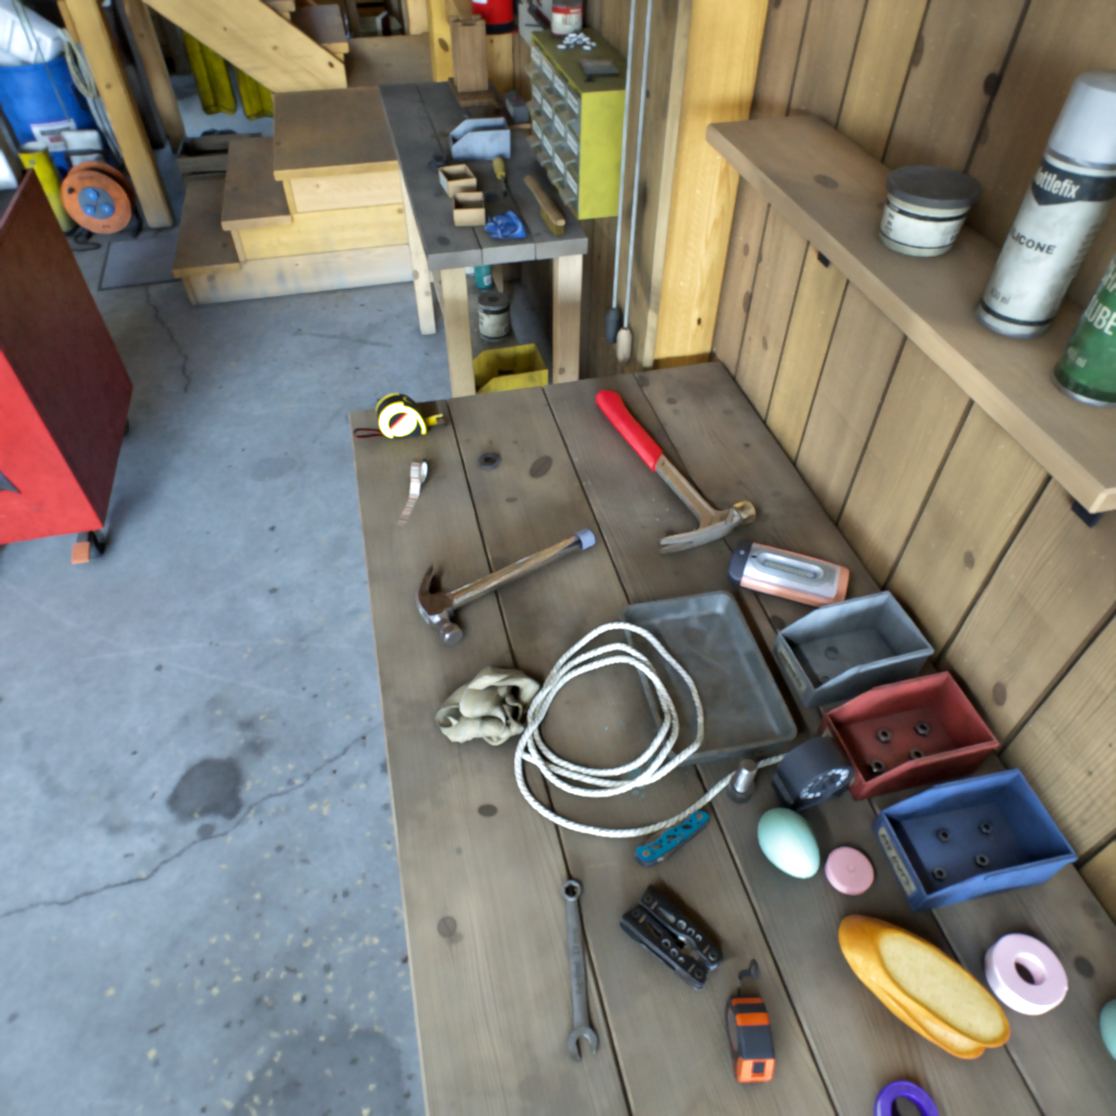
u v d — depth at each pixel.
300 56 3.686
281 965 1.614
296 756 1.940
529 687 1.028
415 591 1.171
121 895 1.709
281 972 1.605
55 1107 1.447
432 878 0.881
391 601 1.158
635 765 0.956
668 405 1.494
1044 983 0.787
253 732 1.986
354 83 3.880
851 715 0.997
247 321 3.344
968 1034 0.724
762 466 1.372
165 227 3.960
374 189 3.271
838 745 0.916
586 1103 0.738
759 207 1.350
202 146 4.167
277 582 2.332
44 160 3.651
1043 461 0.630
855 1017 0.788
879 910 0.859
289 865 1.755
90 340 2.443
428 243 1.865
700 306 1.558
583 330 2.661
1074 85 0.609
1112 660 0.805
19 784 1.886
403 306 3.436
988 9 0.814
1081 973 0.817
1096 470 0.595
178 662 2.132
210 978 1.597
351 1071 1.488
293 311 3.403
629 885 0.876
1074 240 0.657
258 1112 1.443
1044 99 0.768
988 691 0.995
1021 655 0.928
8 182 2.158
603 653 1.095
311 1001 1.569
